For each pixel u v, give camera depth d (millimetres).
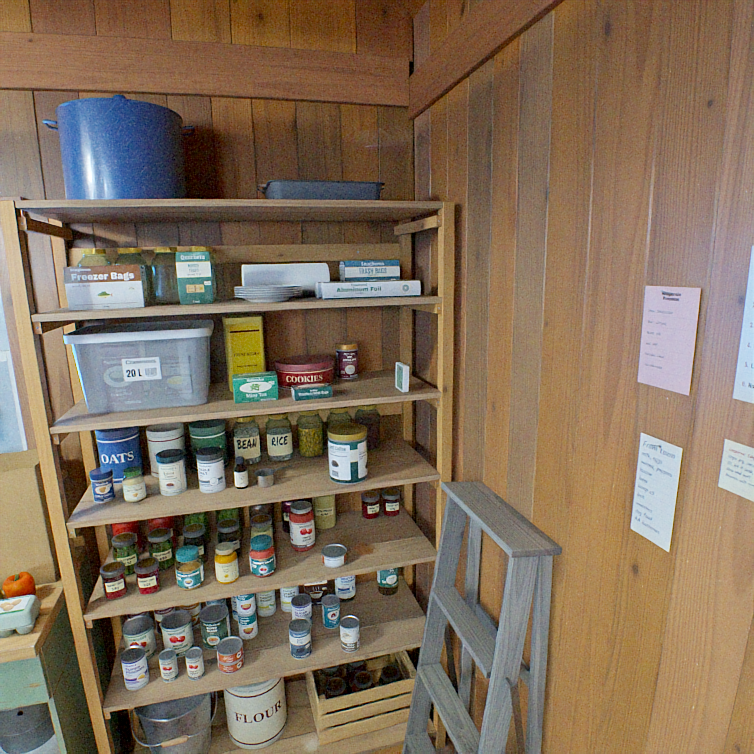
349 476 1592
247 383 1513
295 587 1953
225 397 1598
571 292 1057
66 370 1674
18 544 1511
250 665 1690
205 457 1528
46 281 1604
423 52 1682
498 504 1366
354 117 1759
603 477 1005
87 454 1704
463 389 1603
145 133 1293
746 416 702
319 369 1671
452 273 1531
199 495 1542
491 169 1328
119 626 1856
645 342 869
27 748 1539
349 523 1961
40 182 1543
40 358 1296
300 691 2098
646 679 922
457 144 1503
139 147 1289
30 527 1512
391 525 1939
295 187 1445
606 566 1013
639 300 879
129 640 1676
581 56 960
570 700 1160
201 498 1521
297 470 1722
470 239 1475
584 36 946
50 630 1403
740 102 668
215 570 1666
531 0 1052
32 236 1568
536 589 1186
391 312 1941
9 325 1584
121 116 1255
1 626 1297
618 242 915
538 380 1200
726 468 735
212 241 1717
